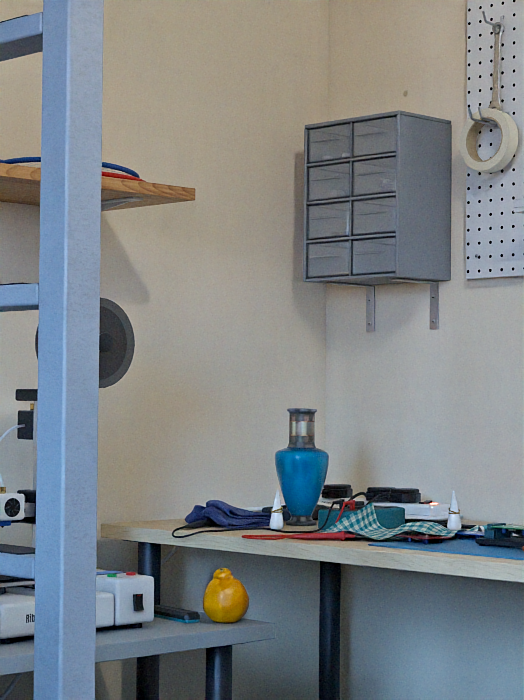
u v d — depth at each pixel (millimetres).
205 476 3011
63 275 1538
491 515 2938
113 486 2857
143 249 2914
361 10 3201
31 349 2737
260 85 3126
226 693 2420
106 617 2313
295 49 3196
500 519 2924
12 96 2717
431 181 2982
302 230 3202
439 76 3054
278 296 3152
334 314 3230
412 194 2944
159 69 2946
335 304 3229
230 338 3061
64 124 1543
